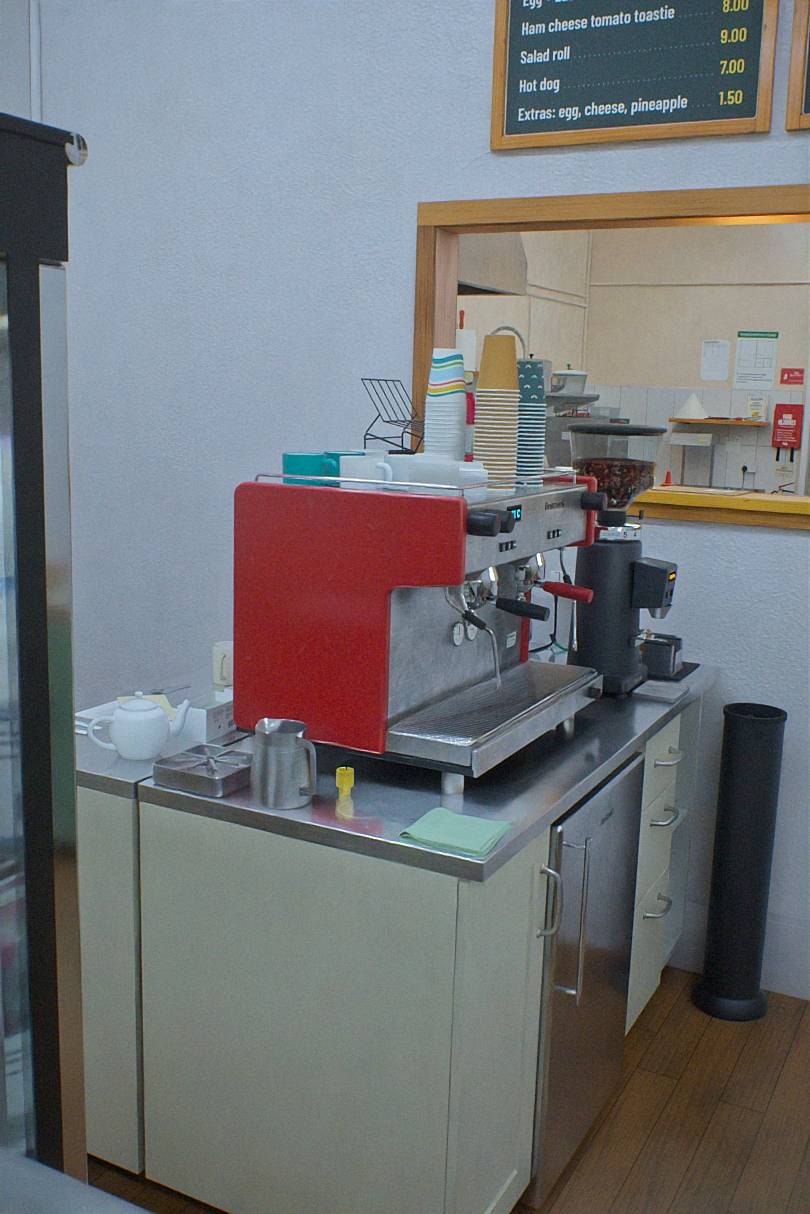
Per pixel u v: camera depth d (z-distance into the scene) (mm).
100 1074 2321
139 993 2256
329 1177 2084
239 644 2279
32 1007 832
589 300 9225
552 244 8488
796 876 3245
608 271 9121
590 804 2330
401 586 2095
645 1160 2560
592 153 3218
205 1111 2202
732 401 8819
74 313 4156
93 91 3978
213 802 2082
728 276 8706
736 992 3159
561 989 2280
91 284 4101
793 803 3220
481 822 2000
